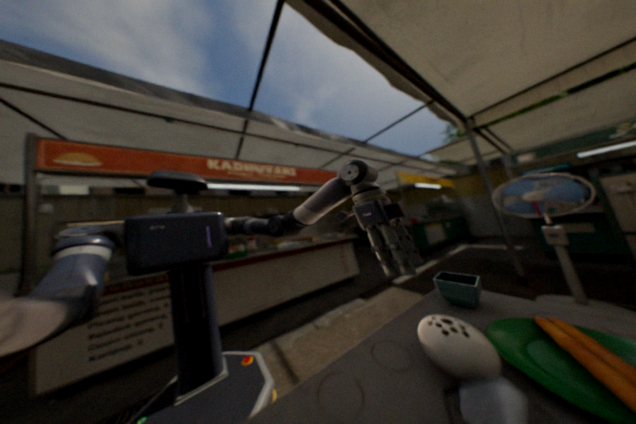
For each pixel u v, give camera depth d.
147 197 2.990
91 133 1.392
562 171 2.848
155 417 0.556
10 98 1.012
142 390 0.877
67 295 0.279
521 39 1.000
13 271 2.095
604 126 1.680
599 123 2.519
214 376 0.667
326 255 1.932
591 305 1.074
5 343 0.132
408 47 1.000
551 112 1.887
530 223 2.164
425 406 0.208
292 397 0.238
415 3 0.798
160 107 1.171
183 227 0.564
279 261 1.621
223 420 0.524
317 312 1.457
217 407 0.566
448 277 0.478
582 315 0.334
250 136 1.571
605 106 1.952
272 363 0.956
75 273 0.340
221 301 1.304
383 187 5.588
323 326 1.247
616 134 1.635
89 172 1.056
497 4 0.820
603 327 0.298
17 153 1.563
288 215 0.436
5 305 0.123
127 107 1.143
